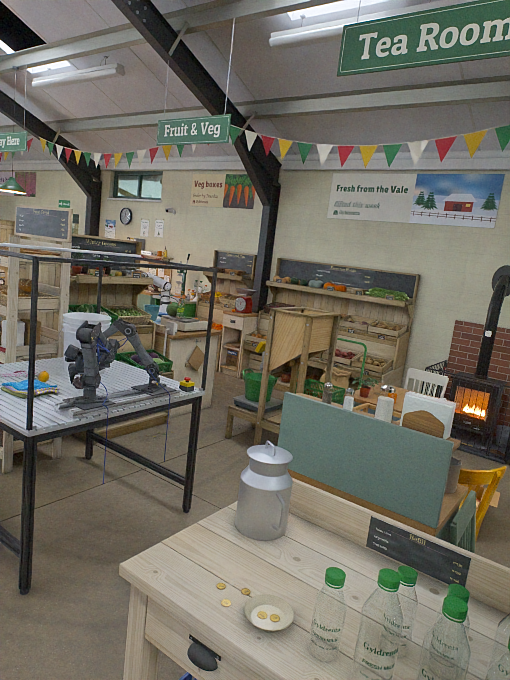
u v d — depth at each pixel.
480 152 5.465
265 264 7.227
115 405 2.612
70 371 2.895
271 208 7.076
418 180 5.919
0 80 7.611
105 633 2.212
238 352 6.951
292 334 4.147
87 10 5.392
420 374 4.459
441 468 1.604
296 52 4.961
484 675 1.126
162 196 8.455
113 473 3.715
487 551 3.254
